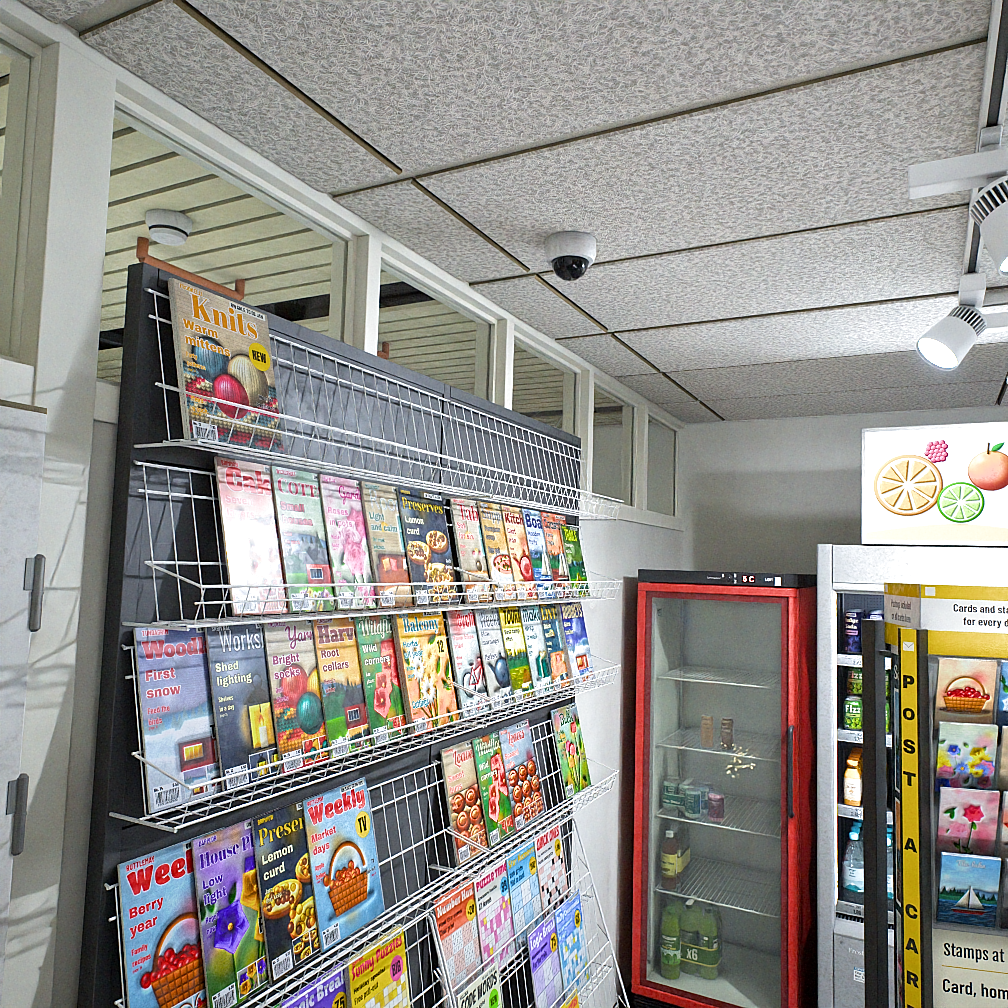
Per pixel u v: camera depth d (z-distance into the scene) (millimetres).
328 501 1644
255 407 1421
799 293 2281
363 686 1710
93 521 1269
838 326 2565
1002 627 1654
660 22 1169
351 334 1888
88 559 1261
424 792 2010
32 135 1226
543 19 1170
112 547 1275
